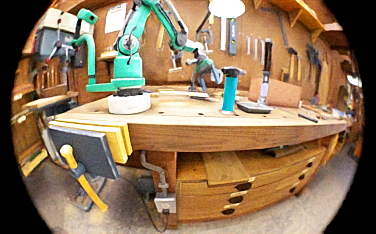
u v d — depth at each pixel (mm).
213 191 416
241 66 778
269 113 372
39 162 597
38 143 701
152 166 312
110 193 741
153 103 424
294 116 356
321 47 638
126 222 535
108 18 590
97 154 184
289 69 777
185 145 259
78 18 225
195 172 414
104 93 819
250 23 649
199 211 484
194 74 789
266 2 550
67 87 514
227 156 487
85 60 697
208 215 513
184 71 779
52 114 395
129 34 245
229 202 467
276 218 513
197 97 567
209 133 251
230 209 495
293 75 796
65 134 166
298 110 505
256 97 578
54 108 415
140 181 939
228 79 304
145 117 268
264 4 562
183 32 312
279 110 444
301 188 605
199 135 251
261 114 350
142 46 698
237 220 597
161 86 776
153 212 667
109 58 628
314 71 768
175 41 332
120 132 203
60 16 204
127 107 275
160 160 334
